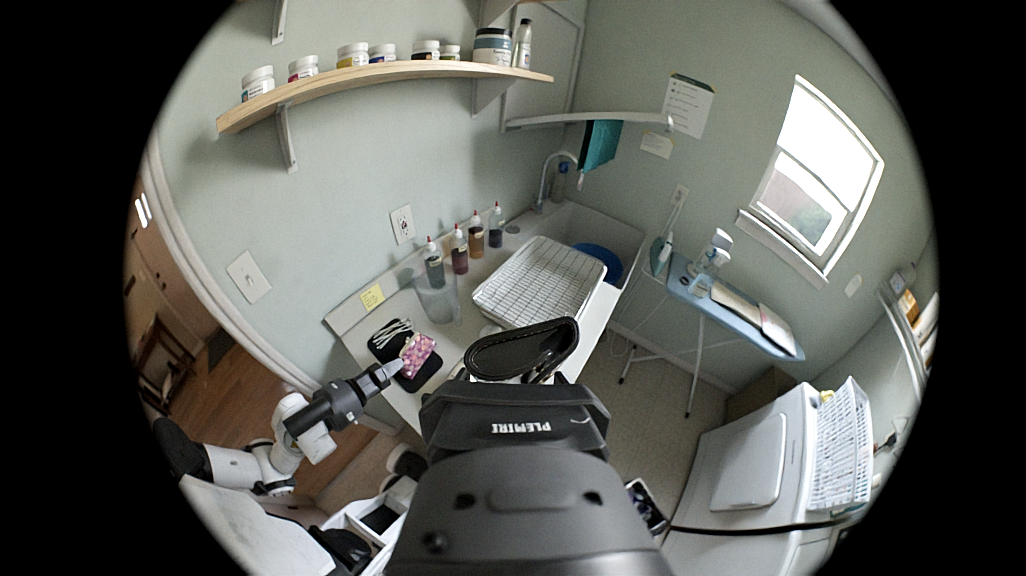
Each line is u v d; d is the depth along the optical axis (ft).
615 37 2.156
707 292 2.971
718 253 2.367
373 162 1.419
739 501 1.383
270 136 0.609
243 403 2.264
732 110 1.933
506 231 3.415
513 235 3.372
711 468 2.649
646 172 3.362
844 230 1.416
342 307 1.679
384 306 2.096
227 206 0.516
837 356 1.934
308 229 1.179
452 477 0.168
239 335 0.765
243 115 0.225
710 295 2.932
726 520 1.358
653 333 5.167
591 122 2.139
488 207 3.067
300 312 1.321
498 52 1.200
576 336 0.615
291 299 1.212
